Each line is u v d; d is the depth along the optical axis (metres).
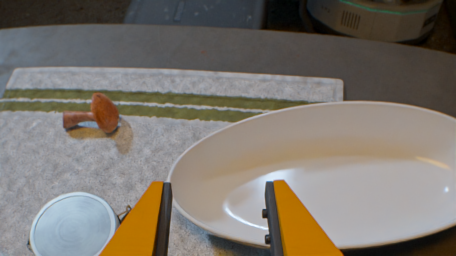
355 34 1.621
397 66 0.434
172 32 0.473
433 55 0.439
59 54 0.472
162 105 0.423
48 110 0.431
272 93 0.421
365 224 0.349
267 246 0.306
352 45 0.449
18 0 2.059
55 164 0.403
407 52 0.442
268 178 0.373
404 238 0.299
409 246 0.351
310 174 0.372
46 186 0.393
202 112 0.417
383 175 0.367
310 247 0.089
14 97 0.443
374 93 0.420
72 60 0.465
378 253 0.351
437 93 0.416
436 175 0.363
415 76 0.427
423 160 0.368
